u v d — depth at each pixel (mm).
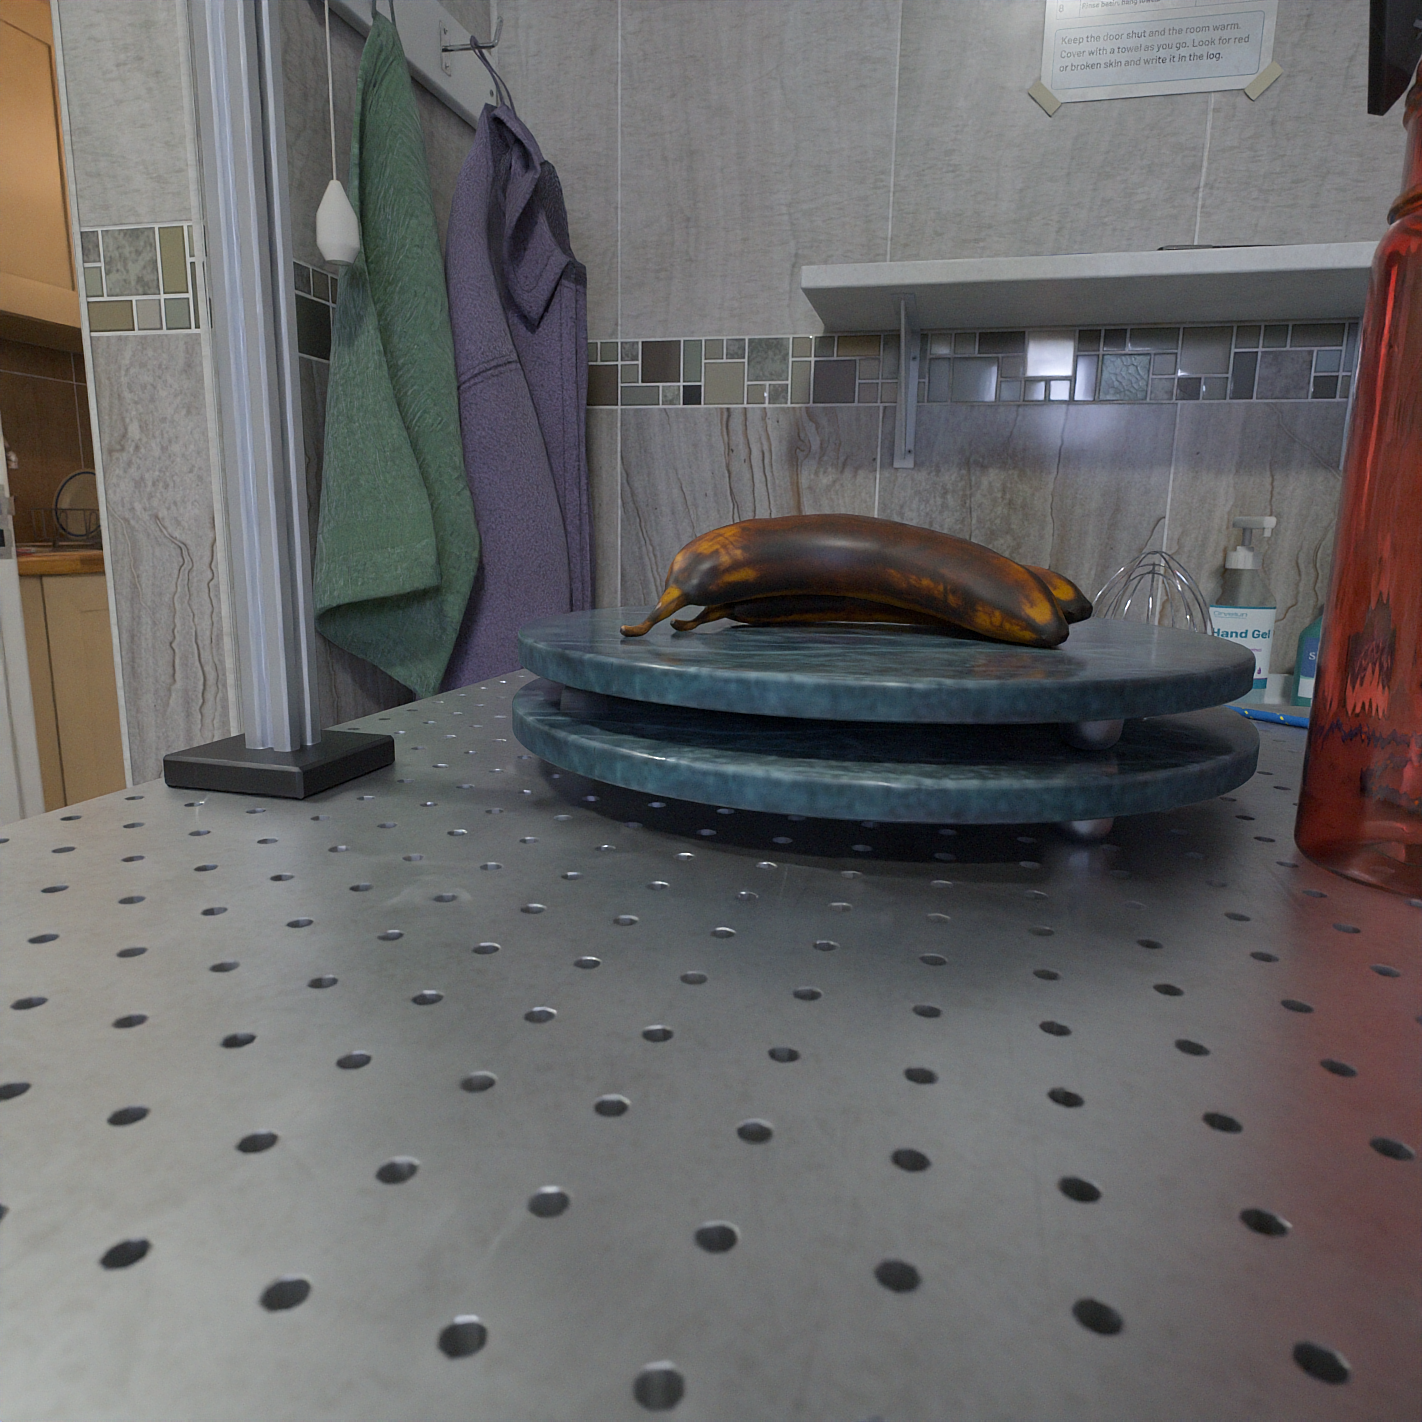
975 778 286
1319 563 1002
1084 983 218
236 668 768
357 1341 120
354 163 803
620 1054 186
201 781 357
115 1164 151
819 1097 173
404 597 901
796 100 1040
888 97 1019
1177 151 967
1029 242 1012
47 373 2711
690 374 1118
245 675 368
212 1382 114
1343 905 268
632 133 1086
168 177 706
